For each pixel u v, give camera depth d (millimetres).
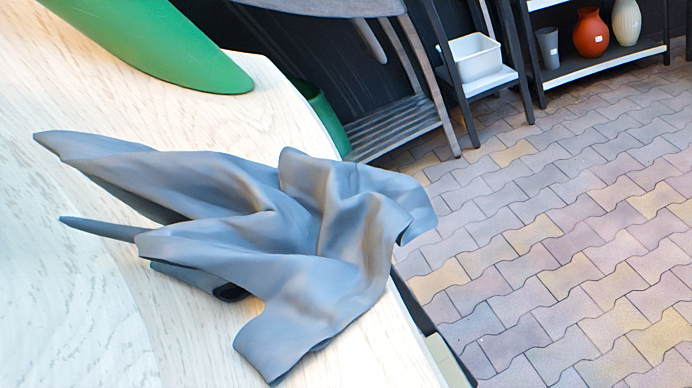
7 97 480
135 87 522
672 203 1748
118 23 511
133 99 510
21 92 487
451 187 1877
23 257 375
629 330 1427
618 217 1718
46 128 464
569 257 1614
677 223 1685
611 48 2305
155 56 522
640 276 1550
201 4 1677
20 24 544
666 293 1504
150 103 511
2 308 348
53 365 321
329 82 1837
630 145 1974
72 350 328
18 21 546
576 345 1404
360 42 1814
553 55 2105
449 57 1616
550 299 1511
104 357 325
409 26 1473
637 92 2247
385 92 1966
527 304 1503
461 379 999
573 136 2036
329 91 1852
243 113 526
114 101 502
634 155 1930
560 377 1344
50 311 347
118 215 410
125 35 515
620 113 2131
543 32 2050
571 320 1459
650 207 1741
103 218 406
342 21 1768
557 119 2131
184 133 490
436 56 1989
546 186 1840
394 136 1781
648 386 1314
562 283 1548
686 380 1319
